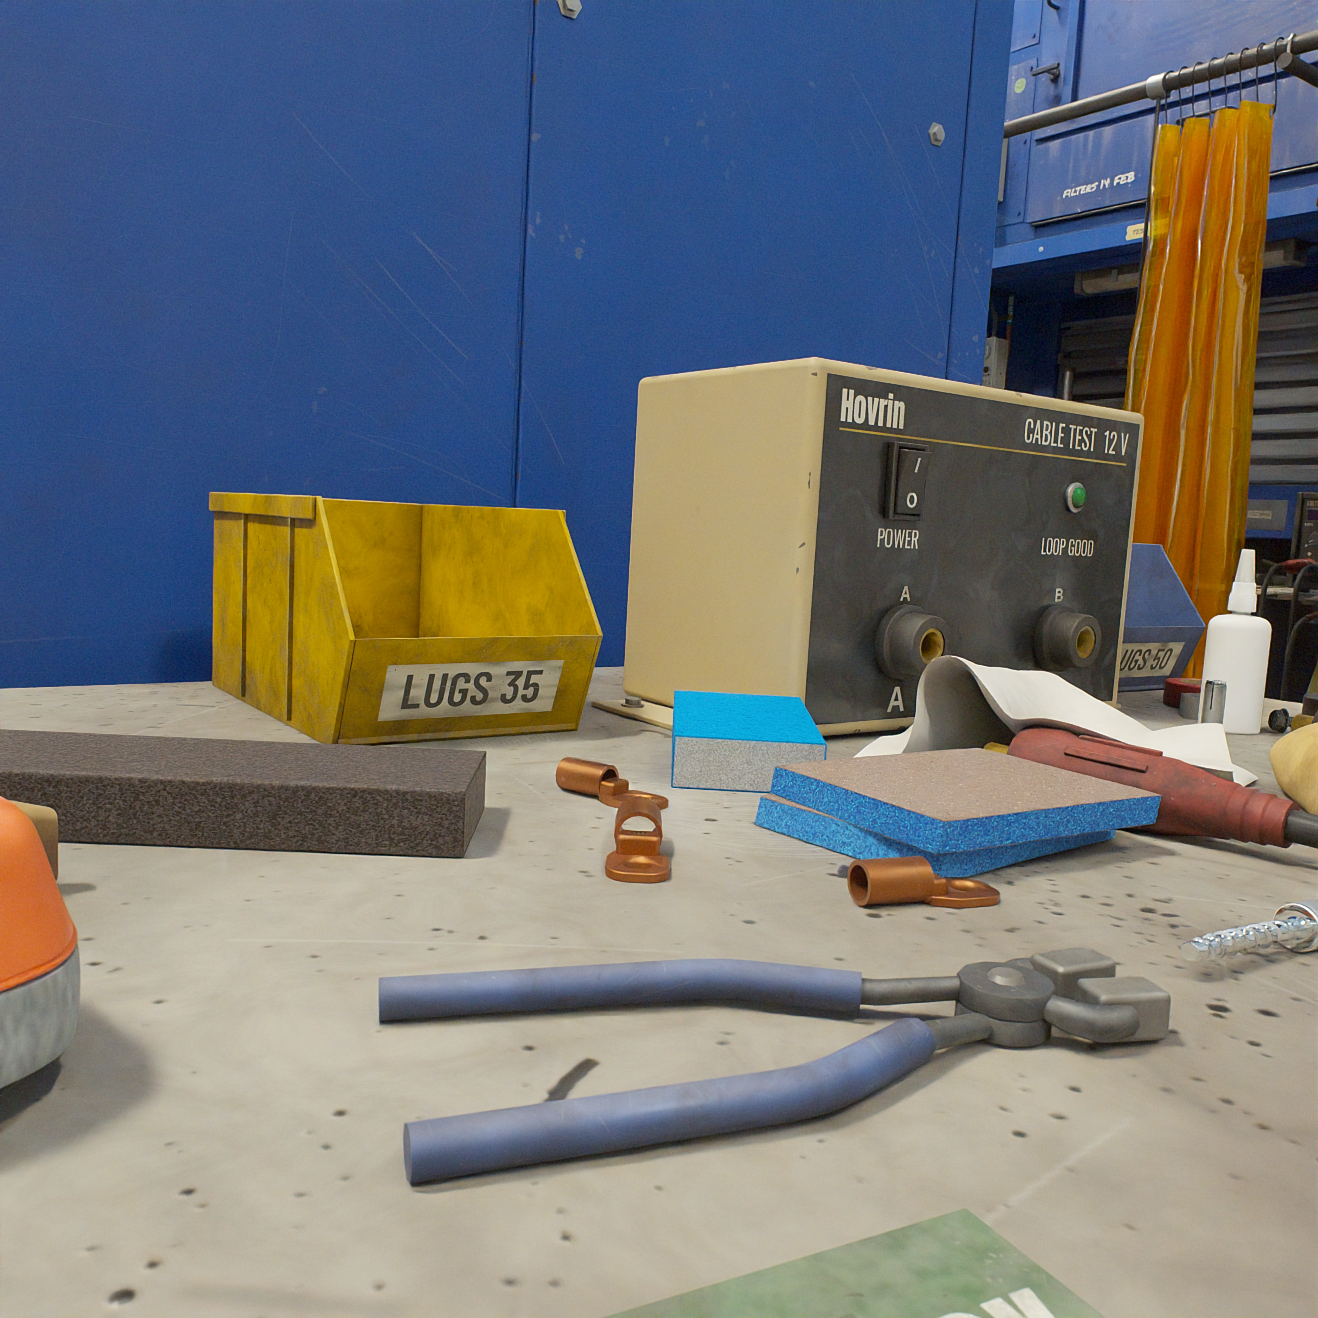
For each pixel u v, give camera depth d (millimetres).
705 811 491
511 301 929
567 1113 217
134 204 762
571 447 978
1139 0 3068
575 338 967
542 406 957
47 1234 189
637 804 425
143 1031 262
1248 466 3449
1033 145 3365
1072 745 514
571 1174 214
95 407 764
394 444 887
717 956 327
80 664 778
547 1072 253
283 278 823
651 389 743
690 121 1007
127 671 795
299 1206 200
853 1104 246
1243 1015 305
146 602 797
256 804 400
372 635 808
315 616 590
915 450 675
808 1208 208
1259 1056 281
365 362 866
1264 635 768
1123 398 3779
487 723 622
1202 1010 307
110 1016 269
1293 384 3373
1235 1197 219
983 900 383
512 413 942
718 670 694
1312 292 3277
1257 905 401
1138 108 3077
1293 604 2767
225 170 792
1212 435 3546
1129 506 807
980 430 706
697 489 707
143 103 758
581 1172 215
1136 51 3078
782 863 421
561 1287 183
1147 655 959
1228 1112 252
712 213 1032
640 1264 190
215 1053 254
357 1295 178
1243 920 384
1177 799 475
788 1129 235
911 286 1189
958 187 1211
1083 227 3239
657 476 740
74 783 397
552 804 489
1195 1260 199
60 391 750
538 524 685
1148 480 3706
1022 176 3395
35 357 740
